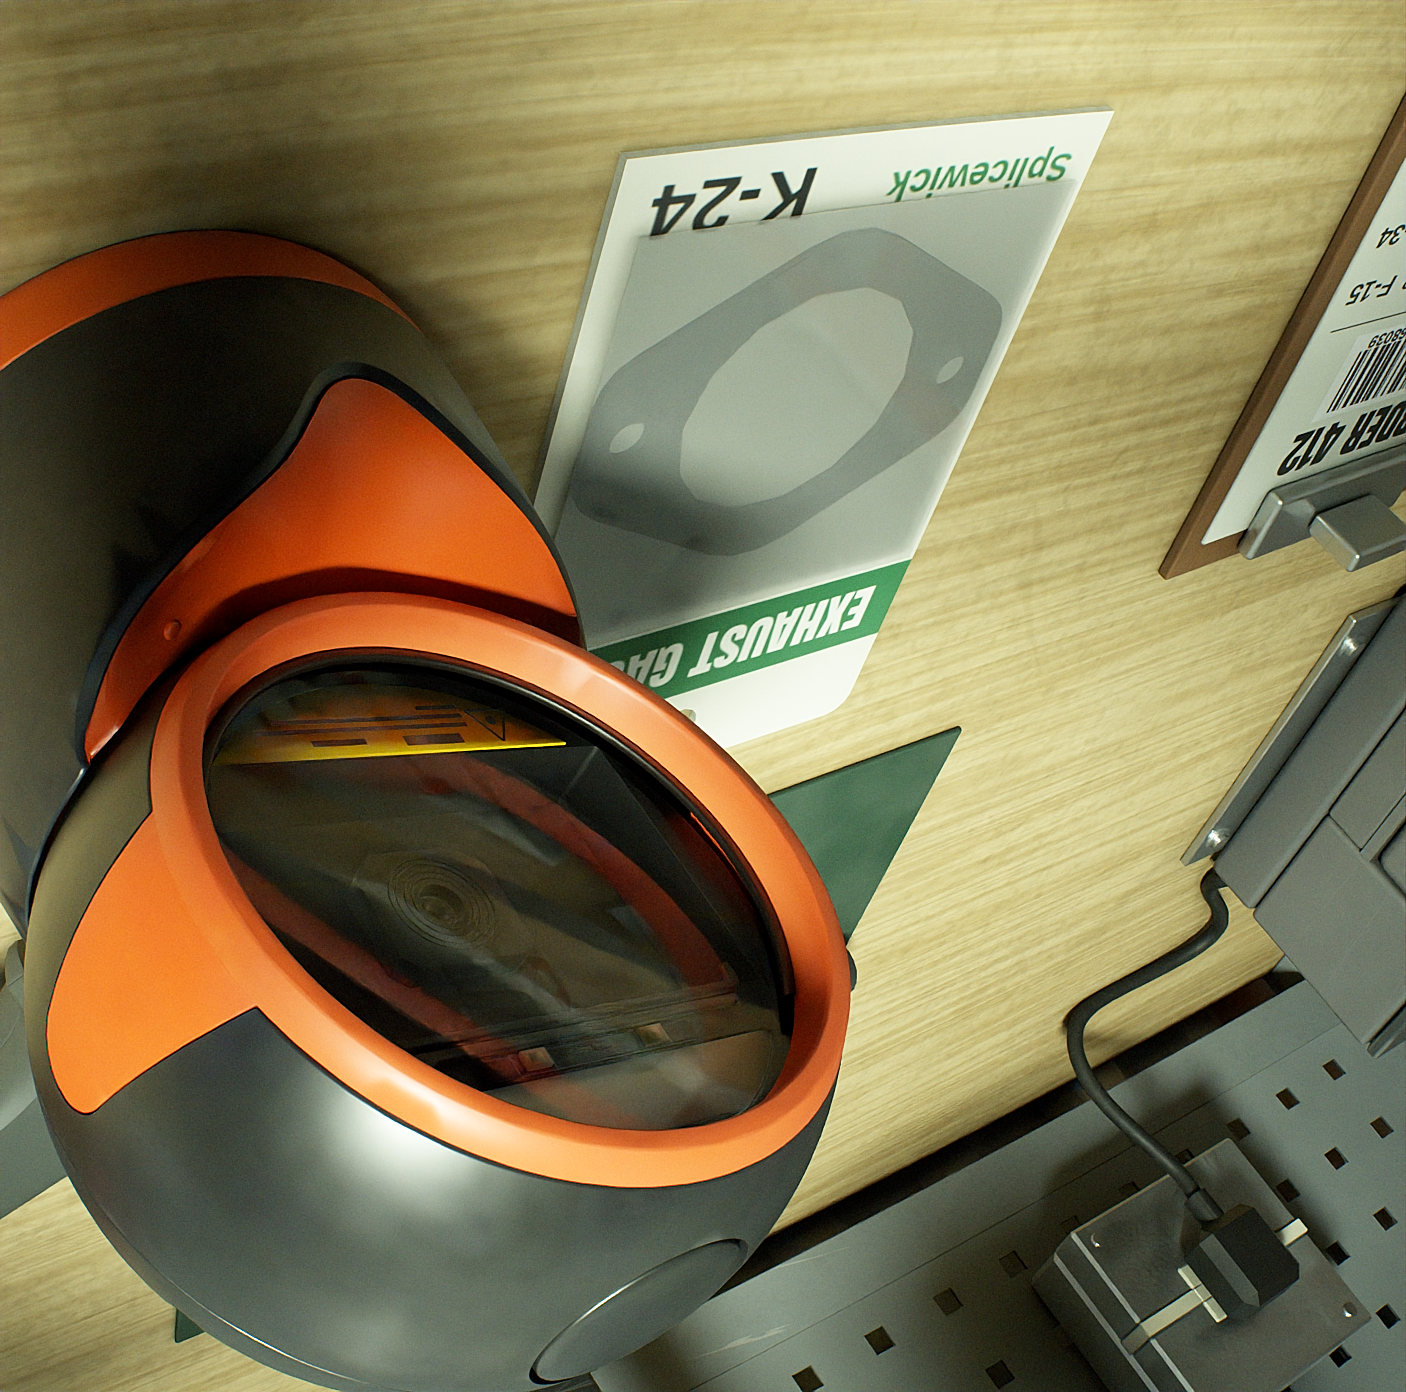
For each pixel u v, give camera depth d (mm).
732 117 290
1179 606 537
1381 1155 881
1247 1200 781
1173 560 503
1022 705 525
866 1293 763
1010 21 309
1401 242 438
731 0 271
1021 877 633
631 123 279
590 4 257
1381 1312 882
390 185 262
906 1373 742
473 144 265
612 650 382
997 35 310
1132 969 810
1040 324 385
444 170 266
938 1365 748
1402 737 646
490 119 263
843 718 468
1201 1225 751
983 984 699
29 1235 430
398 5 239
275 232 257
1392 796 656
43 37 213
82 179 231
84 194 233
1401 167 412
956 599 455
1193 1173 784
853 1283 765
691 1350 726
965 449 405
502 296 292
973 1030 738
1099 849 659
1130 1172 839
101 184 234
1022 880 636
